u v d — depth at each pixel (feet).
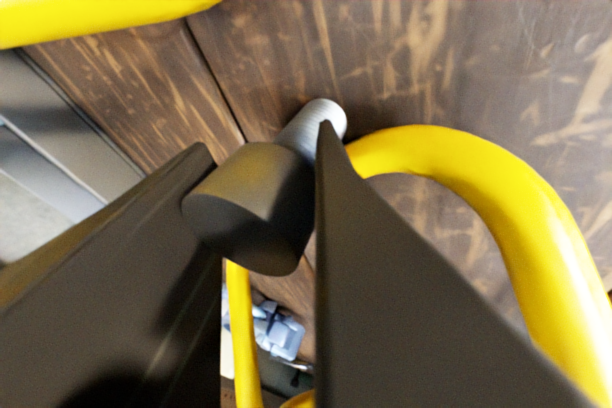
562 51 0.189
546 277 0.166
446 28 0.203
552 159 0.247
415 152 0.221
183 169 0.182
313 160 0.212
